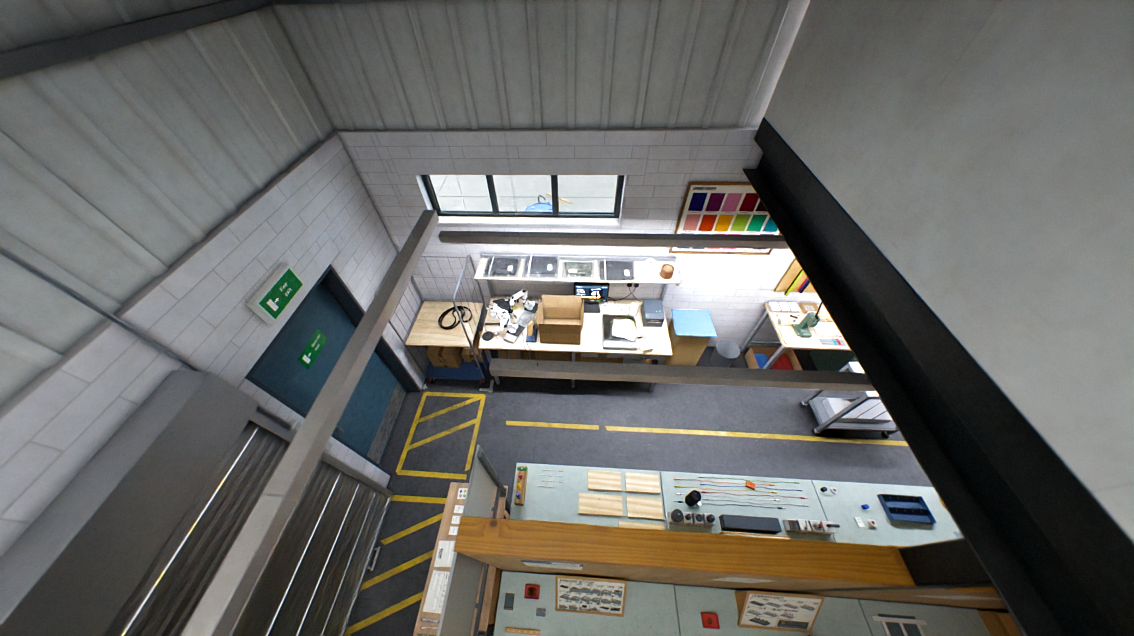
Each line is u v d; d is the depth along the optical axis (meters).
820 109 1.804
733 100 2.366
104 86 1.400
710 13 2.028
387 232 3.375
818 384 1.631
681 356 3.944
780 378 1.641
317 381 2.735
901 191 1.333
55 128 1.273
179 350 1.641
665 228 3.136
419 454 3.701
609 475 2.751
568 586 2.149
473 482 1.829
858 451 3.583
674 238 2.373
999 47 1.030
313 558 2.453
